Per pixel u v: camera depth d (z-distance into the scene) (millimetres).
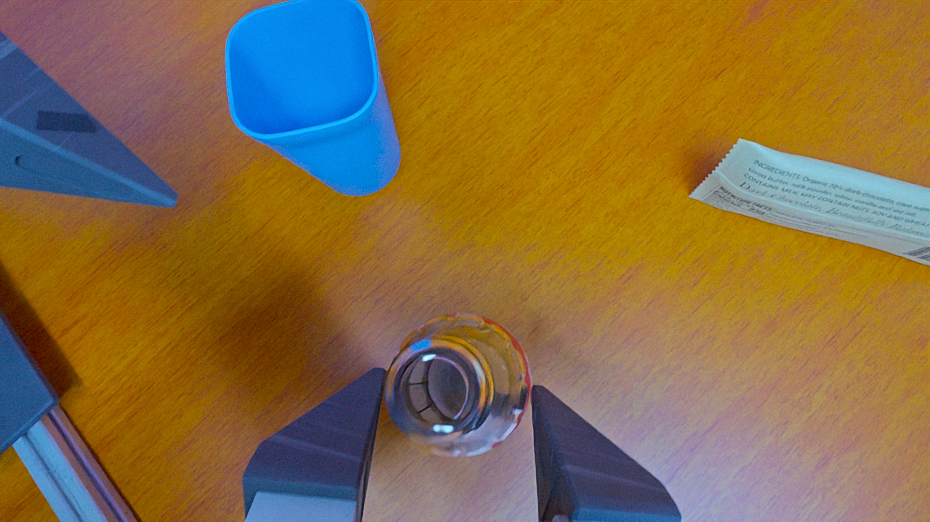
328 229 303
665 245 287
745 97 302
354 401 149
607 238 290
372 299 292
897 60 301
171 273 304
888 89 297
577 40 318
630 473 133
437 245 296
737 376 269
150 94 332
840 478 254
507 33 323
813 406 263
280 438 127
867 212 236
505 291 287
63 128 124
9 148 119
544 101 311
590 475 130
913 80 297
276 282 298
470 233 296
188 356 292
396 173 307
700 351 273
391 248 297
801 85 302
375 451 273
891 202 228
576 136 304
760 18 313
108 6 350
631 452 264
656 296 281
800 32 309
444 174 305
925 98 295
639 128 303
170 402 287
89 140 129
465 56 321
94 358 296
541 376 276
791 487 255
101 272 307
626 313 280
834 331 270
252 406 283
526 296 286
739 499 256
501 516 262
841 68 302
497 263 291
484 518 262
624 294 282
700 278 281
